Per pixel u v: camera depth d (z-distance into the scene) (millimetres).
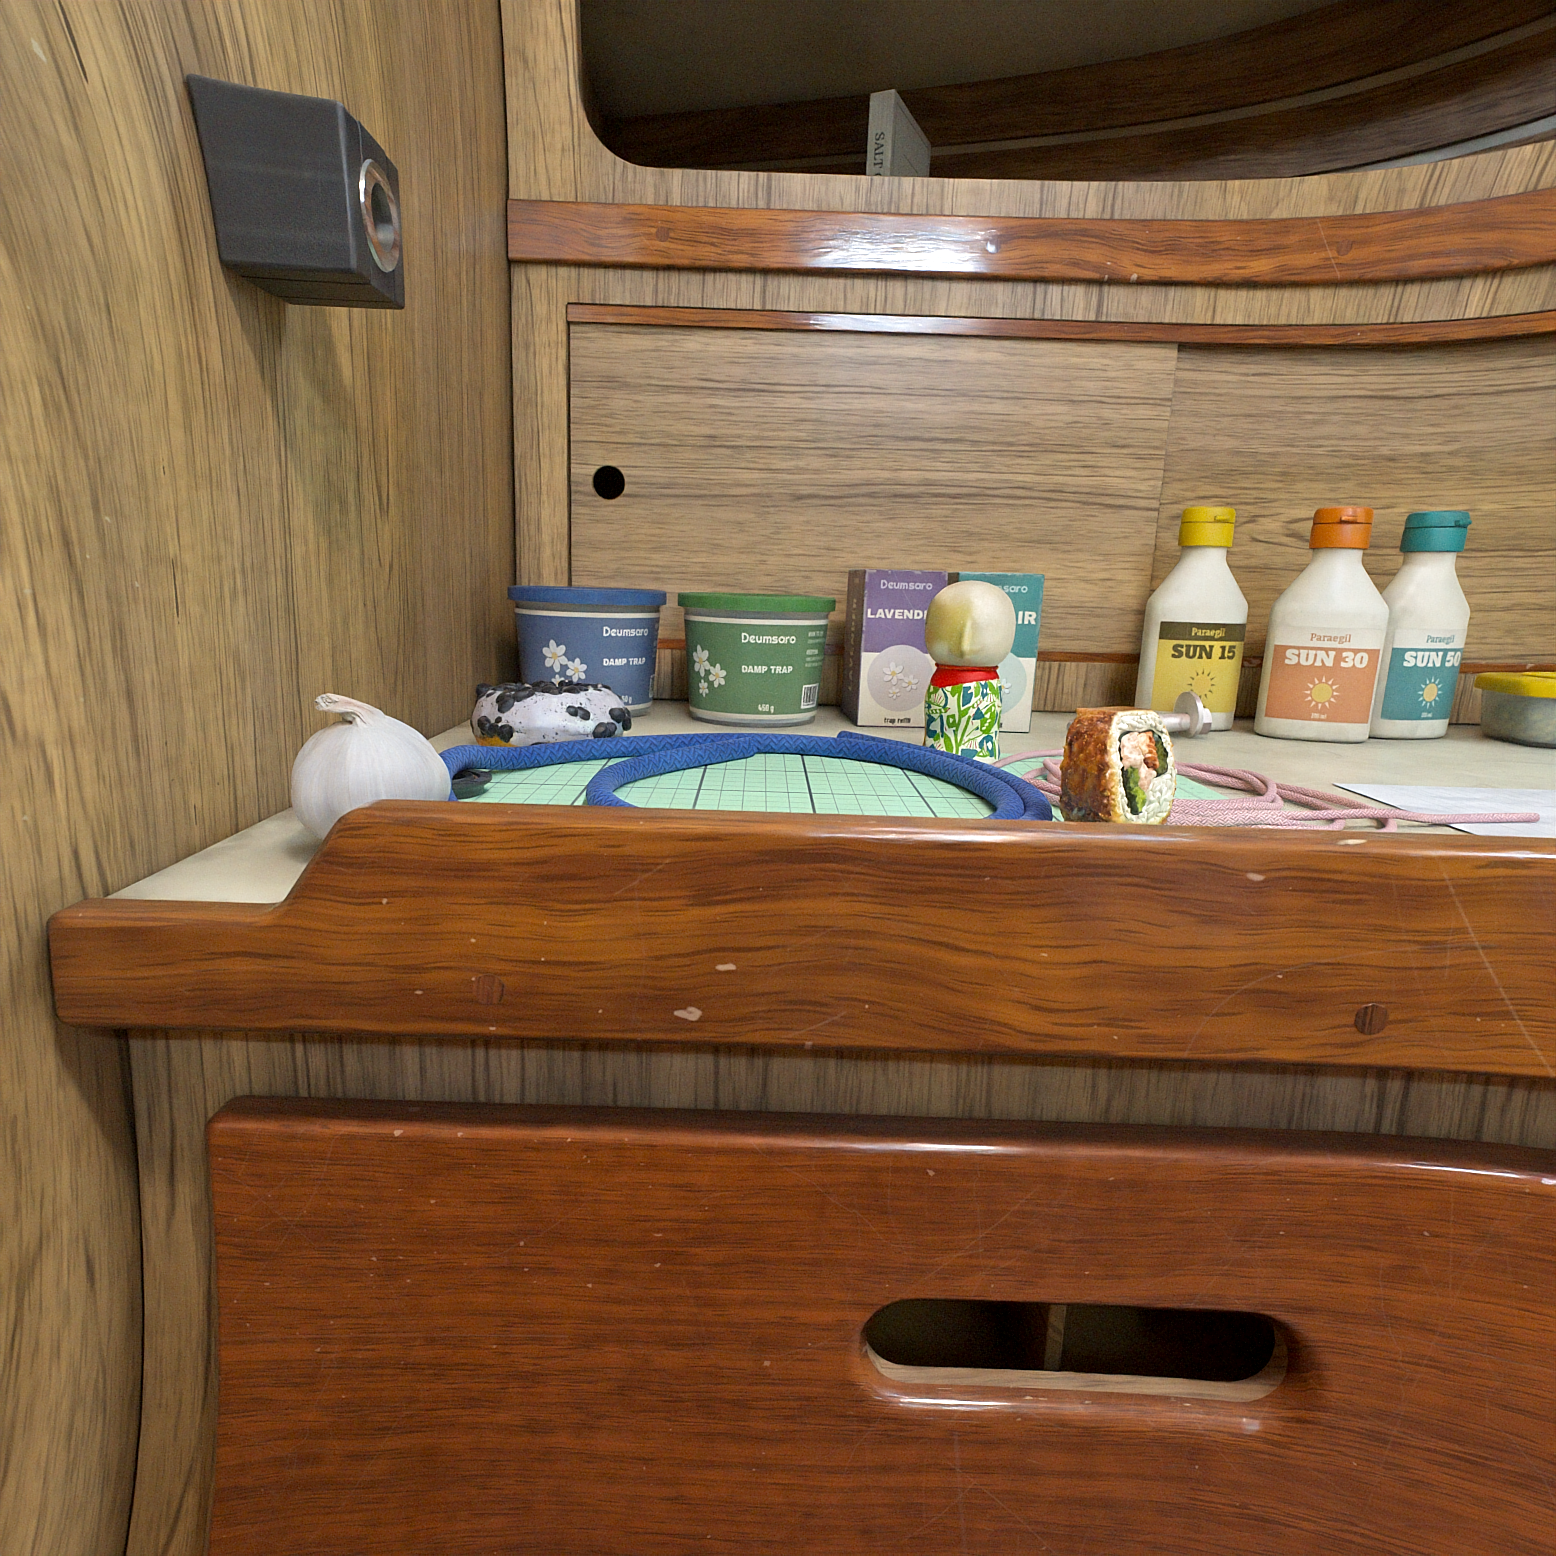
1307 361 749
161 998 270
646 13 912
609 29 939
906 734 654
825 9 896
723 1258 302
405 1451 316
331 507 442
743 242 710
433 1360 309
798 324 730
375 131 483
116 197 302
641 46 963
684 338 736
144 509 309
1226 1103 310
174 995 270
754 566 770
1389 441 761
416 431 546
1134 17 915
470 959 268
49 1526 310
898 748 514
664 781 462
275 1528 320
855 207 713
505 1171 296
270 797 395
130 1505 341
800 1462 317
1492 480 767
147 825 315
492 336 689
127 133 310
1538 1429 310
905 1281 303
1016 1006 271
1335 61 936
